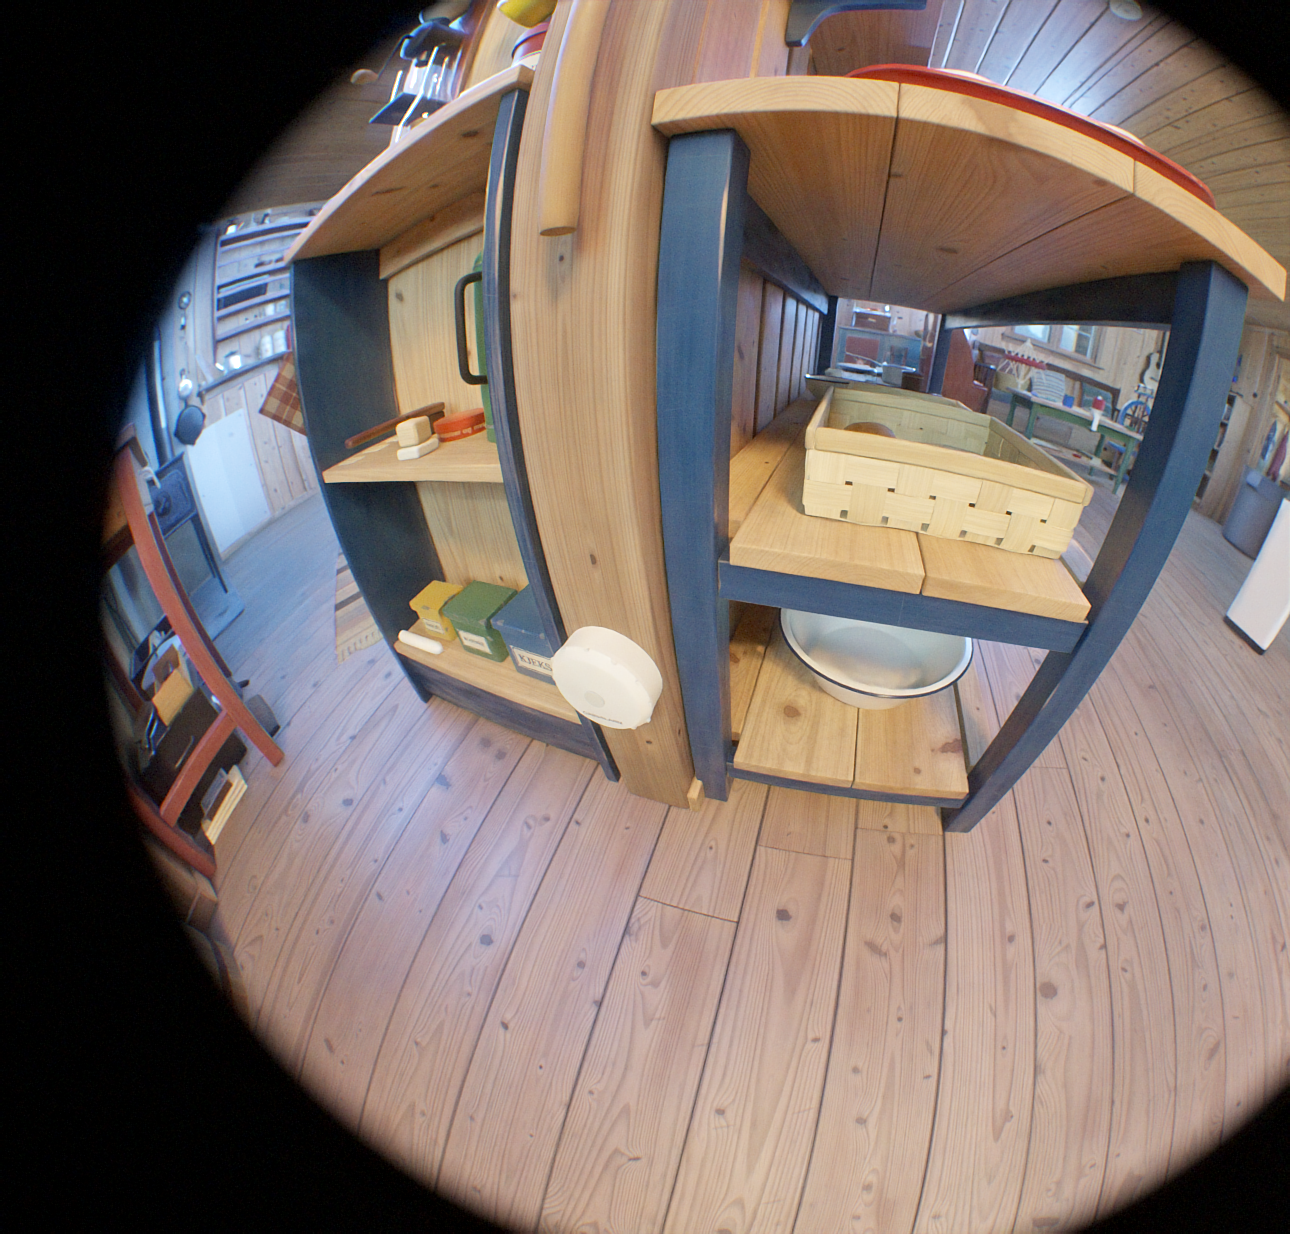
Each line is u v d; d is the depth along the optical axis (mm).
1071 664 338
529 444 260
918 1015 327
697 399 259
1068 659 343
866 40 233
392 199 159
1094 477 2783
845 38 234
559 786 554
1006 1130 159
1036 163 125
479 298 257
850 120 129
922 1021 320
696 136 147
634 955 372
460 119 96
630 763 501
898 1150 164
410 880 348
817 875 497
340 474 324
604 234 170
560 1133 135
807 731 553
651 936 398
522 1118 133
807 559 321
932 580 314
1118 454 2795
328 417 310
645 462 282
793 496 414
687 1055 273
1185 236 116
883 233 367
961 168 164
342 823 359
